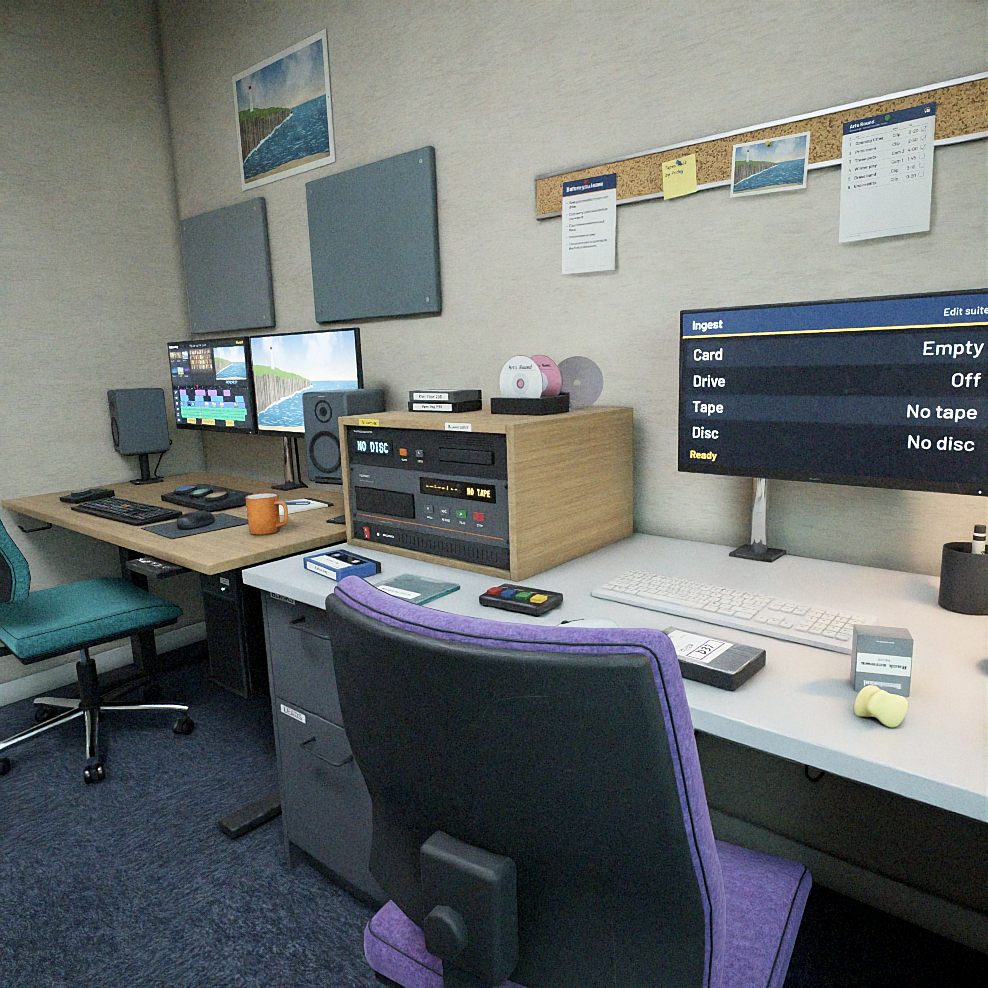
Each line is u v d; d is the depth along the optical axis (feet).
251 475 9.437
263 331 8.737
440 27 6.279
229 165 8.638
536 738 1.947
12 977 4.694
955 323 3.769
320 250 7.682
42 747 7.556
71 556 8.973
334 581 4.745
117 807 6.478
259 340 7.665
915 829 4.807
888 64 4.219
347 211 7.311
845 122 4.374
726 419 4.646
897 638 2.907
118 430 8.724
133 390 8.725
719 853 3.412
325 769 5.036
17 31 8.035
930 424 3.915
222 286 9.016
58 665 8.979
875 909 5.017
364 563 4.844
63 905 5.311
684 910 2.123
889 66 4.217
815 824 5.249
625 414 5.412
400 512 5.237
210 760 7.199
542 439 4.653
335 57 7.178
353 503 5.597
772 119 4.672
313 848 5.317
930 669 3.179
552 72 5.646
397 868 2.670
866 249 4.445
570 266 5.772
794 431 4.383
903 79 4.184
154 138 9.249
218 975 4.656
